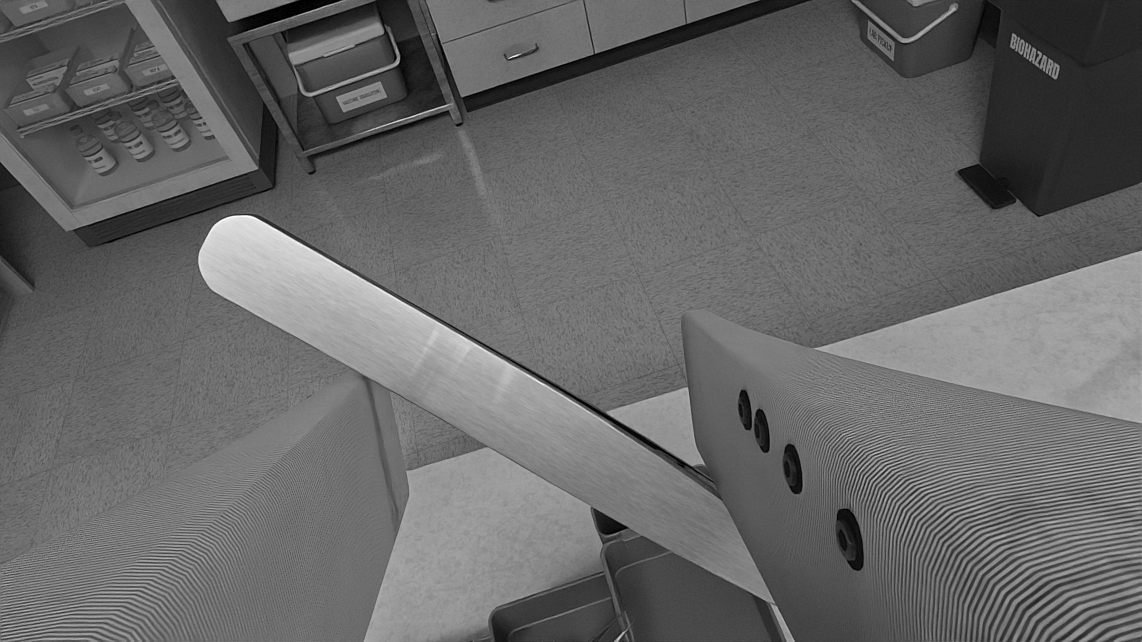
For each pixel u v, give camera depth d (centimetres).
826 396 5.6
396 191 236.0
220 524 5.1
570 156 229.4
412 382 8.9
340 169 250.5
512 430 9.0
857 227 186.7
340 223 231.2
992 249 173.7
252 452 6.5
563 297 191.6
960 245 176.4
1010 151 176.5
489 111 254.9
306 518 6.4
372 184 241.2
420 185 235.5
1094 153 163.6
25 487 187.0
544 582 54.2
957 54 217.4
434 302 200.1
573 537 56.0
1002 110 174.0
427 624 54.0
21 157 217.8
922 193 189.6
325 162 255.2
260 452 6.4
